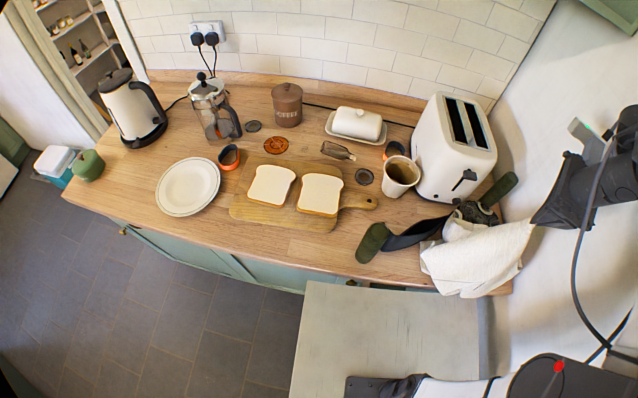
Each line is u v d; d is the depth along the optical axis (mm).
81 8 1691
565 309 345
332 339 455
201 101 556
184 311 1213
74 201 560
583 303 308
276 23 651
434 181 568
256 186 595
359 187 650
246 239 553
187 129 729
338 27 638
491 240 404
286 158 686
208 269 1181
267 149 694
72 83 1069
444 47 622
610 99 297
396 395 311
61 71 956
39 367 823
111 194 583
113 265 1290
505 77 641
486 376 503
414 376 326
